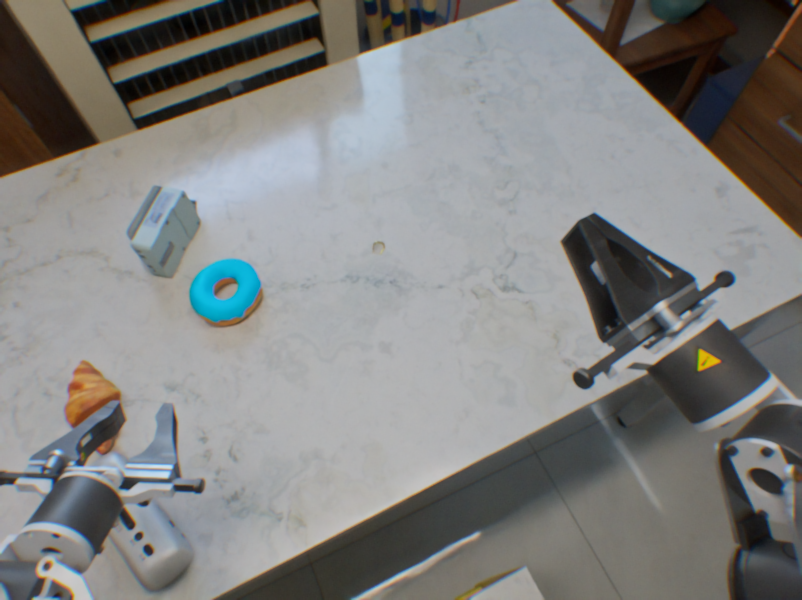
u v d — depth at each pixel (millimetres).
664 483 1329
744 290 754
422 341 730
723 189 838
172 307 765
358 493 640
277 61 1140
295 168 880
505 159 878
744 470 336
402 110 936
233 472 655
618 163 868
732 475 348
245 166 885
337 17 1107
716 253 784
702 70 1533
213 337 741
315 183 865
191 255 805
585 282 387
